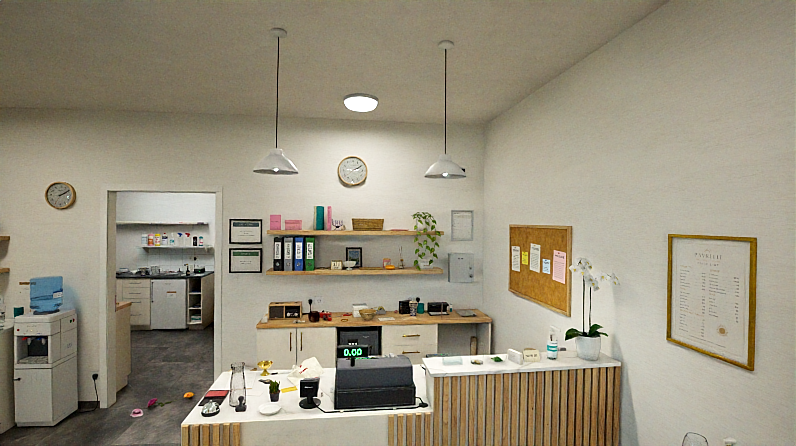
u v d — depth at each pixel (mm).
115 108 3388
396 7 1758
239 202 3607
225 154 3590
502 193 3471
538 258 2777
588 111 2232
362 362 1896
